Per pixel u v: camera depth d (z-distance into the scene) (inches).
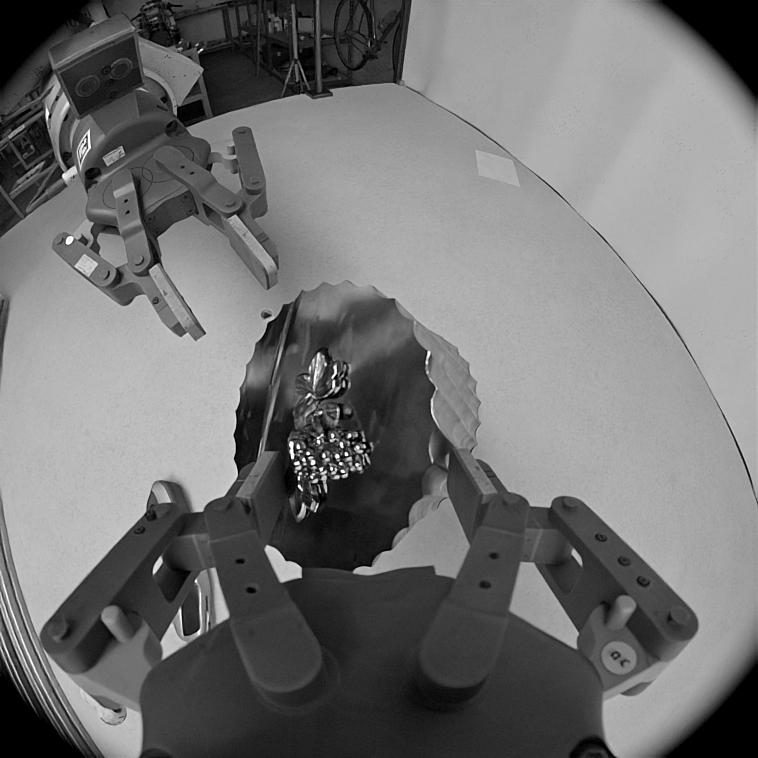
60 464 11.07
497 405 13.91
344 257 16.52
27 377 12.48
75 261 4.32
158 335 14.09
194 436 12.42
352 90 27.00
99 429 12.02
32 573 8.59
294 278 15.78
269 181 19.02
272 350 5.61
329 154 20.68
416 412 4.15
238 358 13.91
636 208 16.01
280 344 5.52
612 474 12.93
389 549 4.14
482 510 3.70
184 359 13.71
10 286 14.93
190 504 11.34
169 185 5.10
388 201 18.65
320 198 18.42
